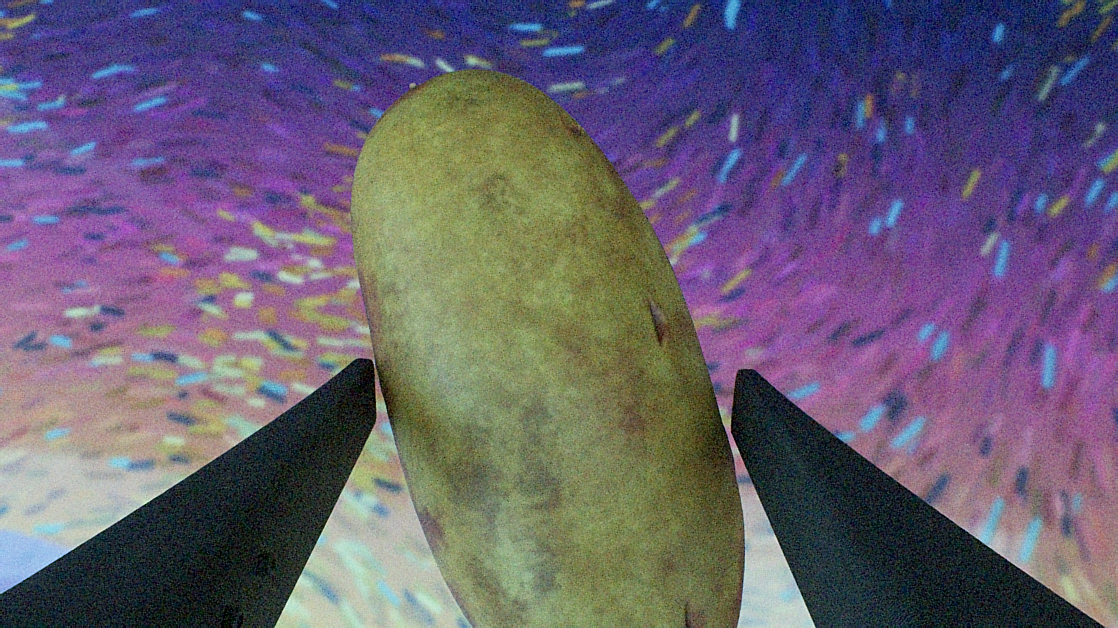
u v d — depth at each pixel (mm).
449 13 385
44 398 360
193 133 382
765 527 323
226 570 86
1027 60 357
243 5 395
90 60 395
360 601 330
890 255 343
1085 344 329
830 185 352
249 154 378
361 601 330
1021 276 337
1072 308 332
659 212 355
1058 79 354
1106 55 354
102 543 87
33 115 391
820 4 371
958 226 343
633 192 358
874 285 341
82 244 375
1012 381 328
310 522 114
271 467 105
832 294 341
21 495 351
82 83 393
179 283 366
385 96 379
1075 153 346
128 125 386
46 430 356
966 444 324
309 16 391
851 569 91
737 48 369
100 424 355
